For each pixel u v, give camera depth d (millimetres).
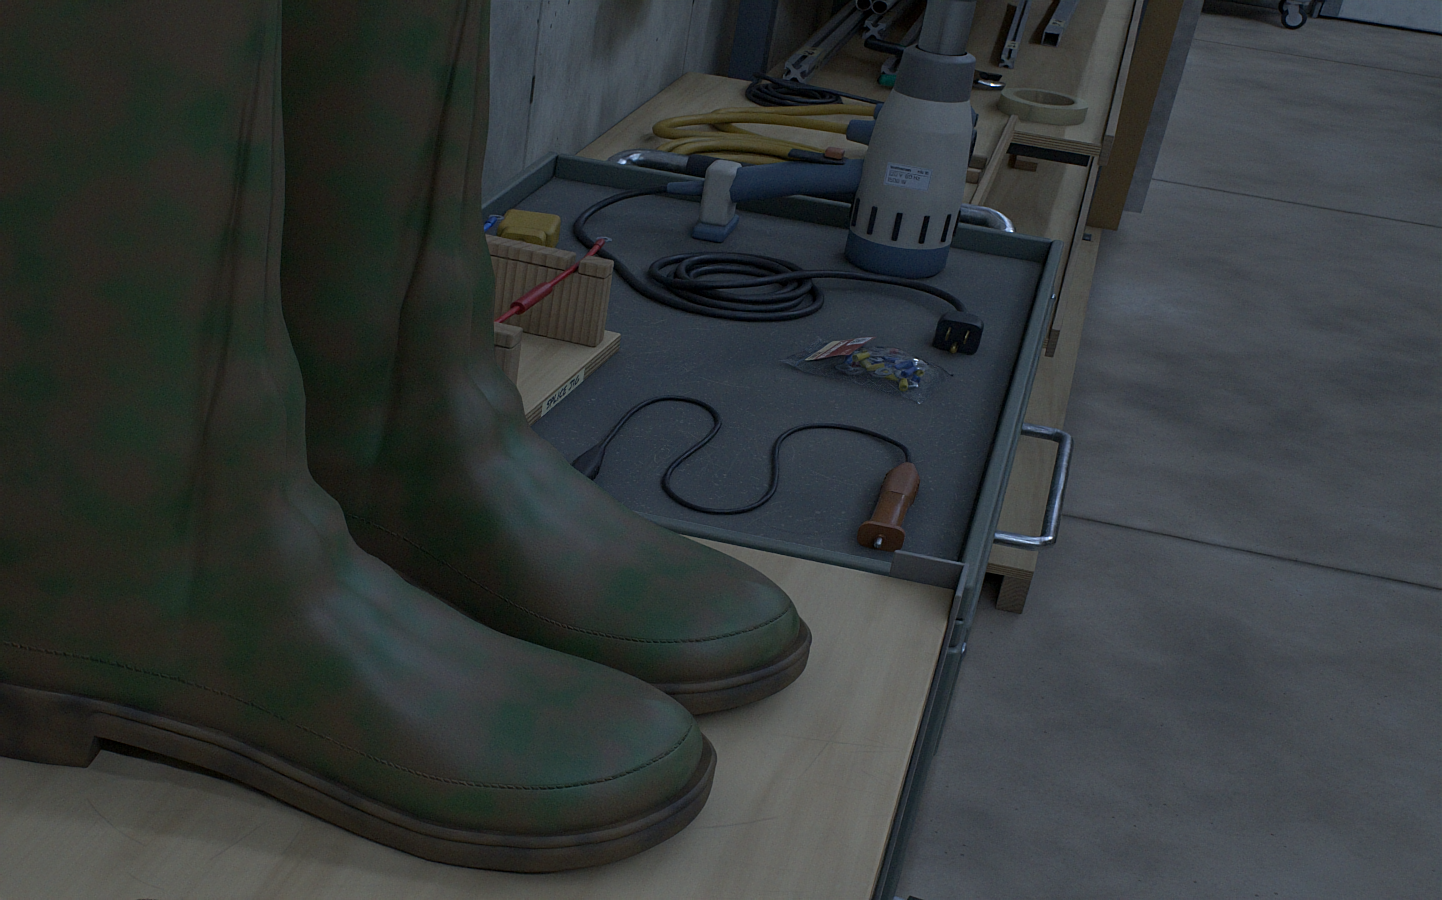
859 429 1172
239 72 555
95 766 668
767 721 749
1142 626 2663
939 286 1465
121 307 573
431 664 650
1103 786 2268
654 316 1325
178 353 590
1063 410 3196
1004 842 2135
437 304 728
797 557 971
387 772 638
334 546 653
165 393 596
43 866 615
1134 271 4250
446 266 727
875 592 862
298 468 643
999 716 2389
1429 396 3708
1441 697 2575
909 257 1459
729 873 655
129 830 637
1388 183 5338
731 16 2487
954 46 1397
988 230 1556
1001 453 1120
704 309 1335
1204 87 6300
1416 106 6436
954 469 1140
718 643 729
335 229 712
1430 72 7083
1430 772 2389
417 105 689
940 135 1413
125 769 669
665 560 758
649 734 648
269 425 611
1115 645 2601
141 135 545
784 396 1216
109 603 633
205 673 646
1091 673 2520
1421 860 2203
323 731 642
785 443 1145
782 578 864
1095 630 2635
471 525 752
